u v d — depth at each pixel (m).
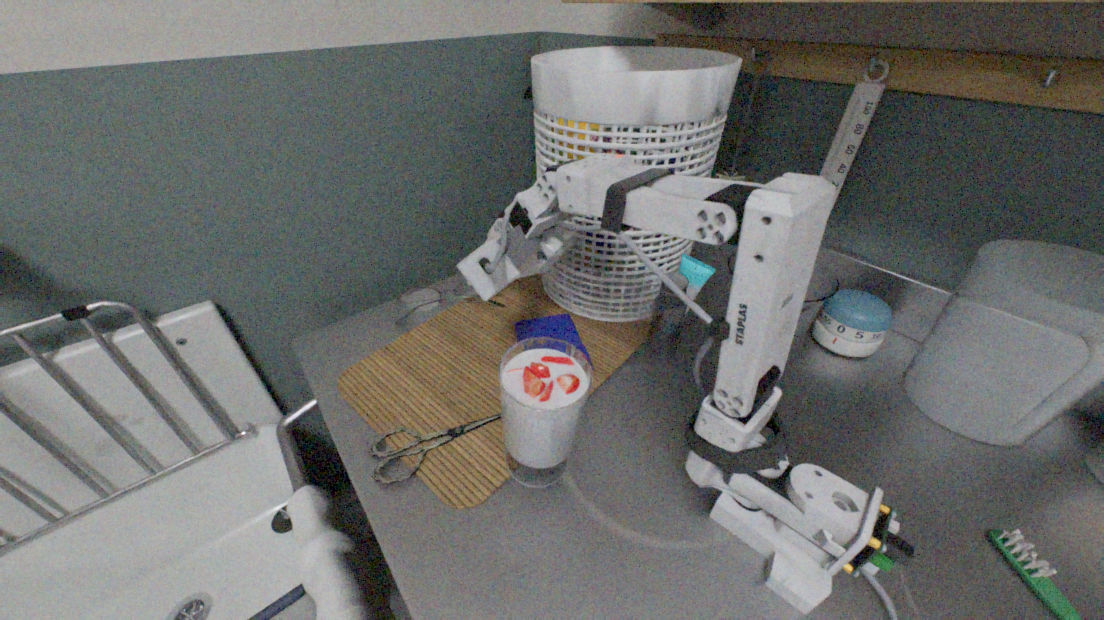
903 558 0.239
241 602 0.720
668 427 0.396
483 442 0.382
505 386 0.295
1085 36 0.328
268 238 0.666
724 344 0.245
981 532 0.315
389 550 0.312
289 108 0.603
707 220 0.220
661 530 0.320
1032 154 0.372
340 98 0.637
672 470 0.360
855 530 0.248
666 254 0.468
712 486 0.348
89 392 0.588
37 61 0.446
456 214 0.865
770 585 0.286
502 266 0.320
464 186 0.845
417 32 0.661
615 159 0.293
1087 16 0.324
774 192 0.199
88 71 0.471
